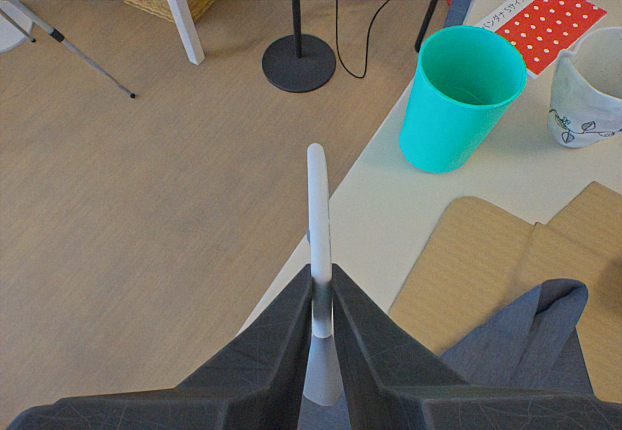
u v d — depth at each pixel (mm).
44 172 1282
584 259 327
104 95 1397
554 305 303
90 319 1103
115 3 1575
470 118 282
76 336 1086
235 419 53
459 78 341
